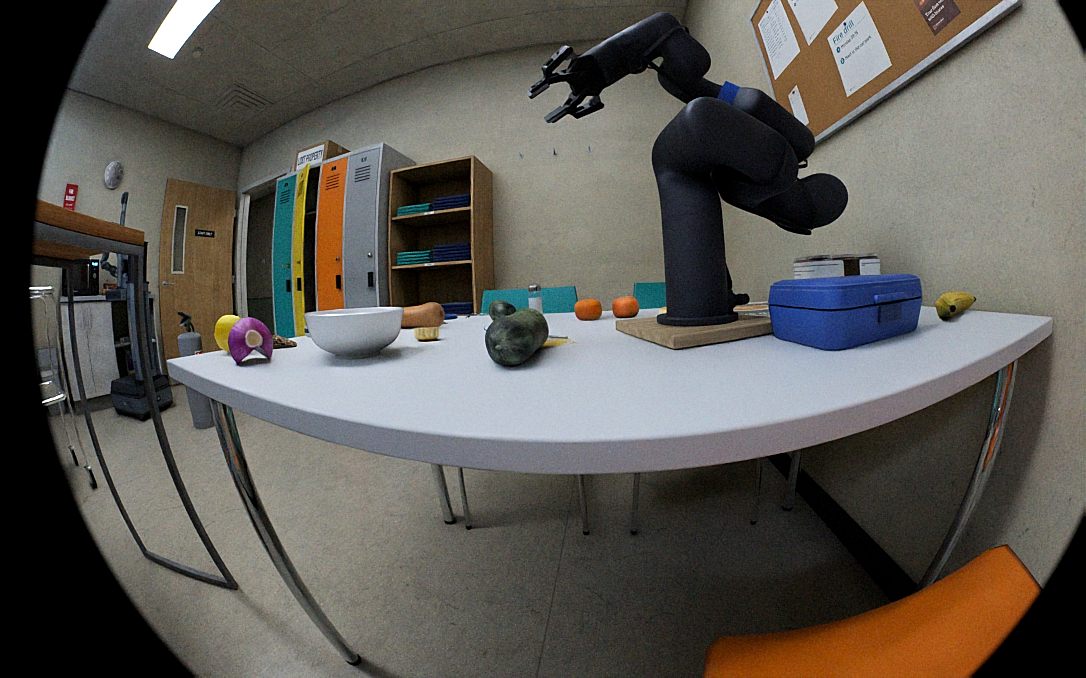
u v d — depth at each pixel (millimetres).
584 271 2214
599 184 2205
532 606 587
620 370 310
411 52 2041
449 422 192
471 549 802
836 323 279
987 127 231
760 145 389
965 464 278
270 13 1039
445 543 814
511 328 332
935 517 305
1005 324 192
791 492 839
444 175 2148
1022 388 181
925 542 300
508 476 1280
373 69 2116
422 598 559
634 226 2190
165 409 1002
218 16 743
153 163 1187
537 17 1895
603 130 2201
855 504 603
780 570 589
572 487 1195
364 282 1860
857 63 538
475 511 1013
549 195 2228
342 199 1875
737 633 422
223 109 1663
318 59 1734
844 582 447
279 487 863
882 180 579
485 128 2260
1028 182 164
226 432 269
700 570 675
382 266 1903
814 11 620
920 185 454
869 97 540
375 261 1853
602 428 183
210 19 709
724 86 542
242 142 2389
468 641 443
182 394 1359
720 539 790
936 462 362
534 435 176
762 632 401
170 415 971
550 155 2227
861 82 550
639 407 212
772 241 1245
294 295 1901
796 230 534
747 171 401
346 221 1871
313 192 2108
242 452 289
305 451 1227
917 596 114
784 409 175
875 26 421
